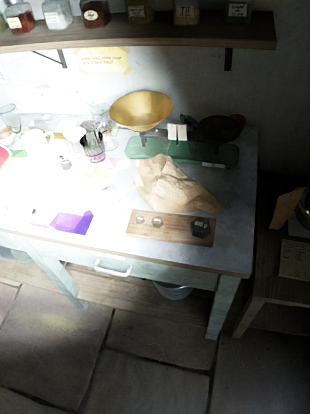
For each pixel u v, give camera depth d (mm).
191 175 964
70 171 1038
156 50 959
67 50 1036
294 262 960
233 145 988
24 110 1343
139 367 1377
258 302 975
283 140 1111
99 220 834
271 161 1212
